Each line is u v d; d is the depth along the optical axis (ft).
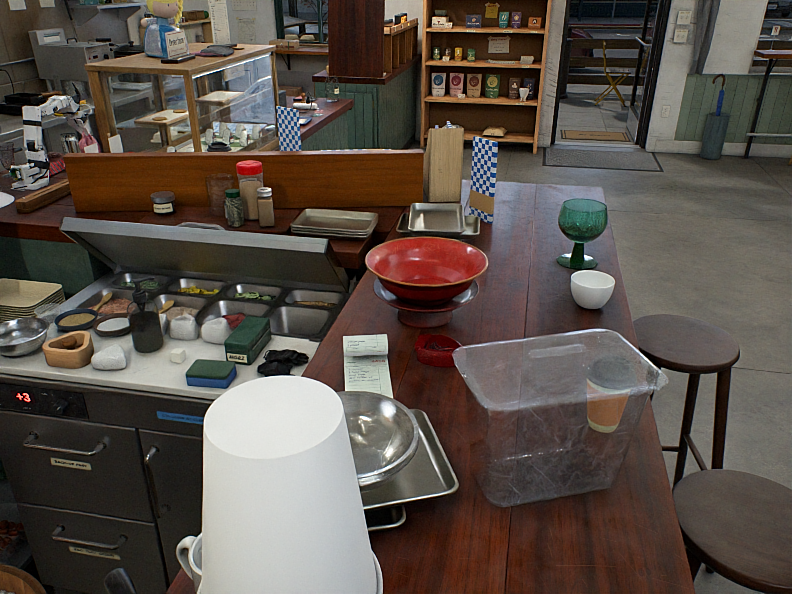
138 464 5.193
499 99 22.669
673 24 21.270
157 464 5.150
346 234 6.084
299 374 4.941
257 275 6.226
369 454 3.235
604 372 3.500
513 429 3.628
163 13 9.005
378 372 4.096
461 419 3.706
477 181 6.537
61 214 6.735
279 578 0.924
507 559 2.841
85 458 5.285
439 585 2.716
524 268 5.577
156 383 4.832
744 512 4.452
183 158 6.634
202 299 6.120
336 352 4.346
